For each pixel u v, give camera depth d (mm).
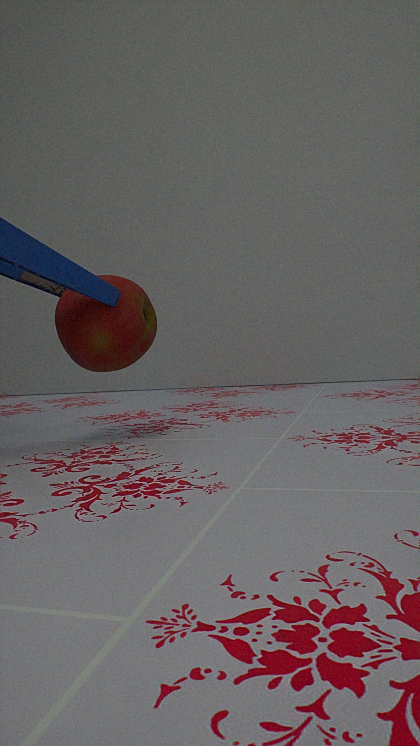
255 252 727
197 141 739
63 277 323
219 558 167
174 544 181
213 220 742
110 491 253
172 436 389
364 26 664
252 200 723
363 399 520
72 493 254
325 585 144
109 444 374
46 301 832
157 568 163
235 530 190
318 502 215
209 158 736
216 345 755
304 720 95
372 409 451
